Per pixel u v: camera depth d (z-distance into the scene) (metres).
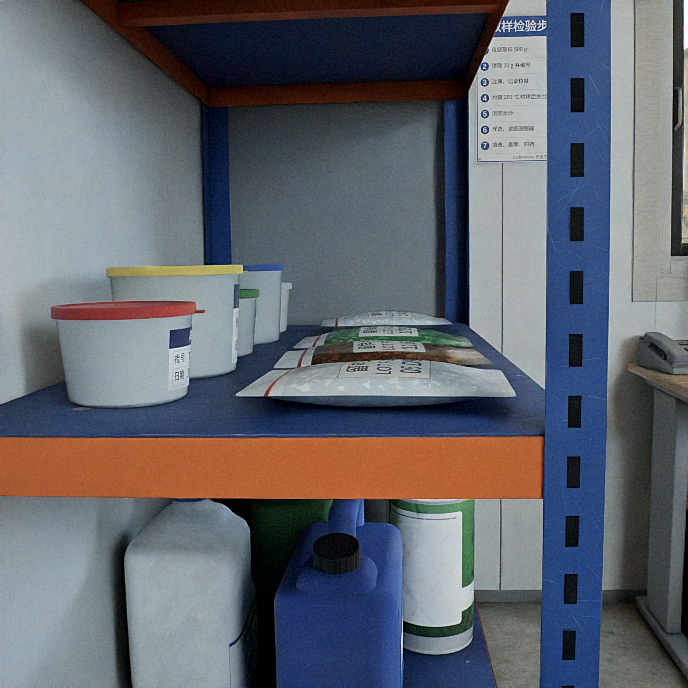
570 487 0.486
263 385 0.594
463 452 0.491
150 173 1.057
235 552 0.858
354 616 0.757
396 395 0.555
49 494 0.511
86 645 0.814
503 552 2.417
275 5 0.888
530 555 2.413
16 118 0.673
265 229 1.410
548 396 0.481
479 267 2.331
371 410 0.573
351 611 0.757
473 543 1.077
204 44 1.087
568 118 0.463
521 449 0.488
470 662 1.039
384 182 1.388
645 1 2.213
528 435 0.490
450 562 1.046
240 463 0.501
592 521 0.488
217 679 0.842
